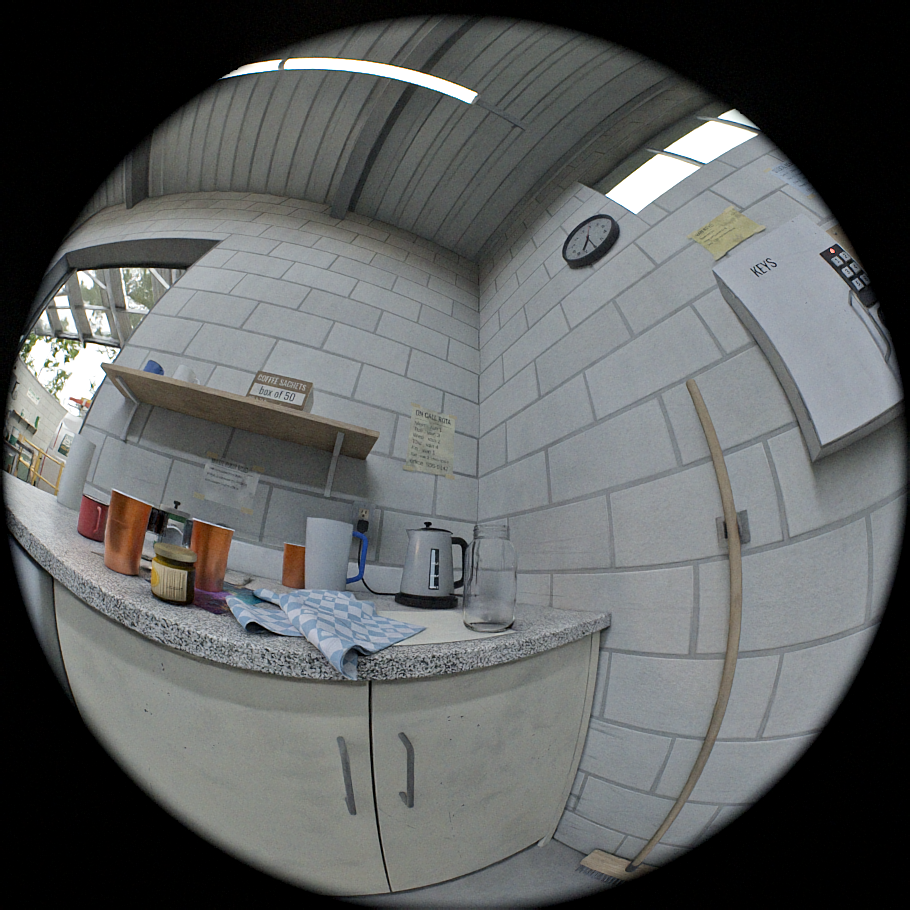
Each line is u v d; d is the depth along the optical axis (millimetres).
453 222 1514
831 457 120
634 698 336
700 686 231
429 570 647
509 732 293
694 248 363
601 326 687
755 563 239
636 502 512
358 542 822
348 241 1227
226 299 750
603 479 610
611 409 624
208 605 230
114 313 1024
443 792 198
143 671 85
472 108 580
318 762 157
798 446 191
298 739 163
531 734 307
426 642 321
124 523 168
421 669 262
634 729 290
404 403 1080
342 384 960
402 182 1165
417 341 1231
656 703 288
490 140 828
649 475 497
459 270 1696
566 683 381
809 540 146
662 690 294
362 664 233
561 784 276
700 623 297
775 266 132
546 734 319
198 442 612
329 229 1182
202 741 86
